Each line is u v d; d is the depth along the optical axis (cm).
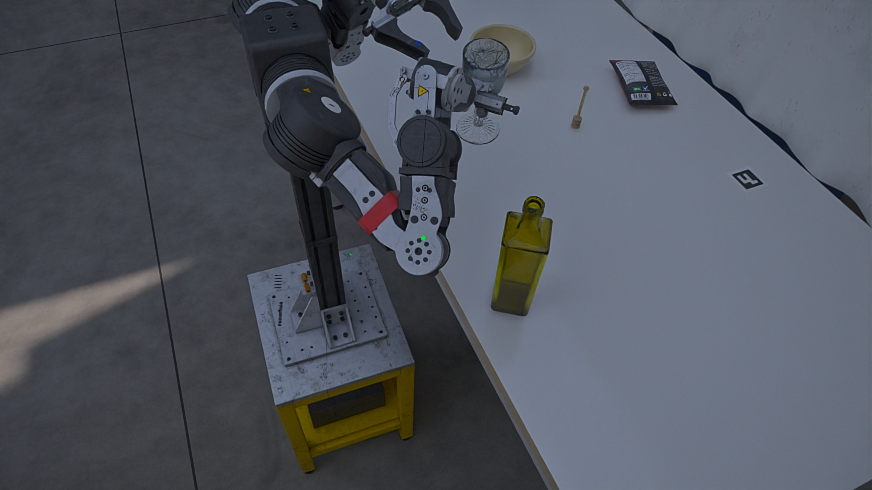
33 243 212.5
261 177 236.4
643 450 91.5
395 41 95.8
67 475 164.3
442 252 74.5
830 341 104.6
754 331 105.3
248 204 227.5
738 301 109.1
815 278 113.0
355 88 143.2
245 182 234.4
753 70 139.1
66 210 222.4
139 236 216.1
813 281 112.6
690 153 133.3
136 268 207.5
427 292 205.7
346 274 150.2
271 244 216.1
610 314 106.4
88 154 240.8
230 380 183.2
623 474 89.1
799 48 125.7
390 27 93.7
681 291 110.1
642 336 103.9
